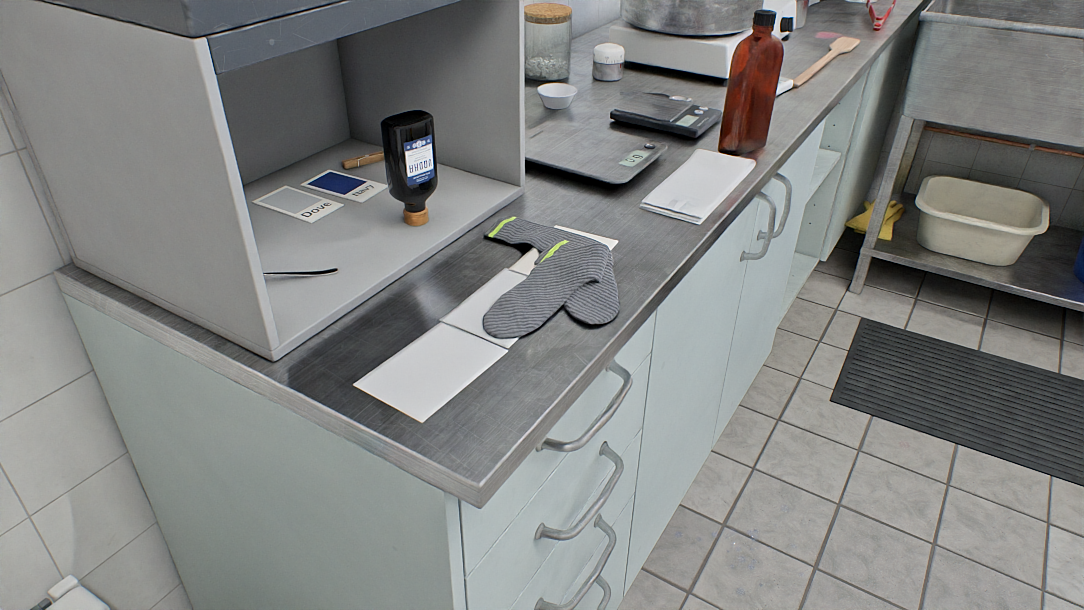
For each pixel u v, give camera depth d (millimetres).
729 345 1505
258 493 872
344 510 771
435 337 781
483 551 761
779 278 1762
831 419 2001
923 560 1639
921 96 2109
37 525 984
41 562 1006
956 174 2667
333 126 1158
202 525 1031
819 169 2080
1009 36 1930
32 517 975
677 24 1452
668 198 1041
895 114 2680
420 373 732
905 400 2057
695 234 973
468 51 990
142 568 1154
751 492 1789
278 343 741
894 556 1646
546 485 858
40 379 926
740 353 1632
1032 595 1572
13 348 887
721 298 1319
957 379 2135
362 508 746
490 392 711
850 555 1646
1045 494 1798
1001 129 2047
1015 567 1628
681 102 1329
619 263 911
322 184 1051
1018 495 1794
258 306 708
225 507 951
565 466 893
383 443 664
